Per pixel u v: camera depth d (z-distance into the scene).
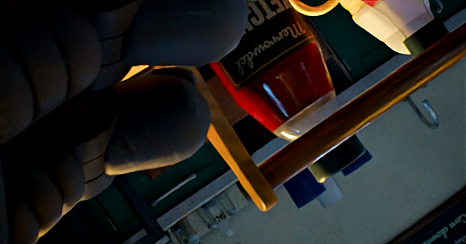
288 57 0.492
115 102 0.147
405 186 3.192
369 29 0.657
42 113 0.124
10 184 0.134
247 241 3.116
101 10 0.125
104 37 0.130
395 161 3.204
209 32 0.136
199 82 0.425
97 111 0.145
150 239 2.042
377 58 2.656
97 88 0.139
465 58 3.286
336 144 0.461
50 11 0.121
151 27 0.132
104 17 0.126
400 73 0.468
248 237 3.118
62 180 0.140
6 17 0.118
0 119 0.116
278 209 3.142
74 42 0.123
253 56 0.490
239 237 3.116
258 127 3.149
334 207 3.160
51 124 0.142
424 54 0.471
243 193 3.141
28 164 0.136
